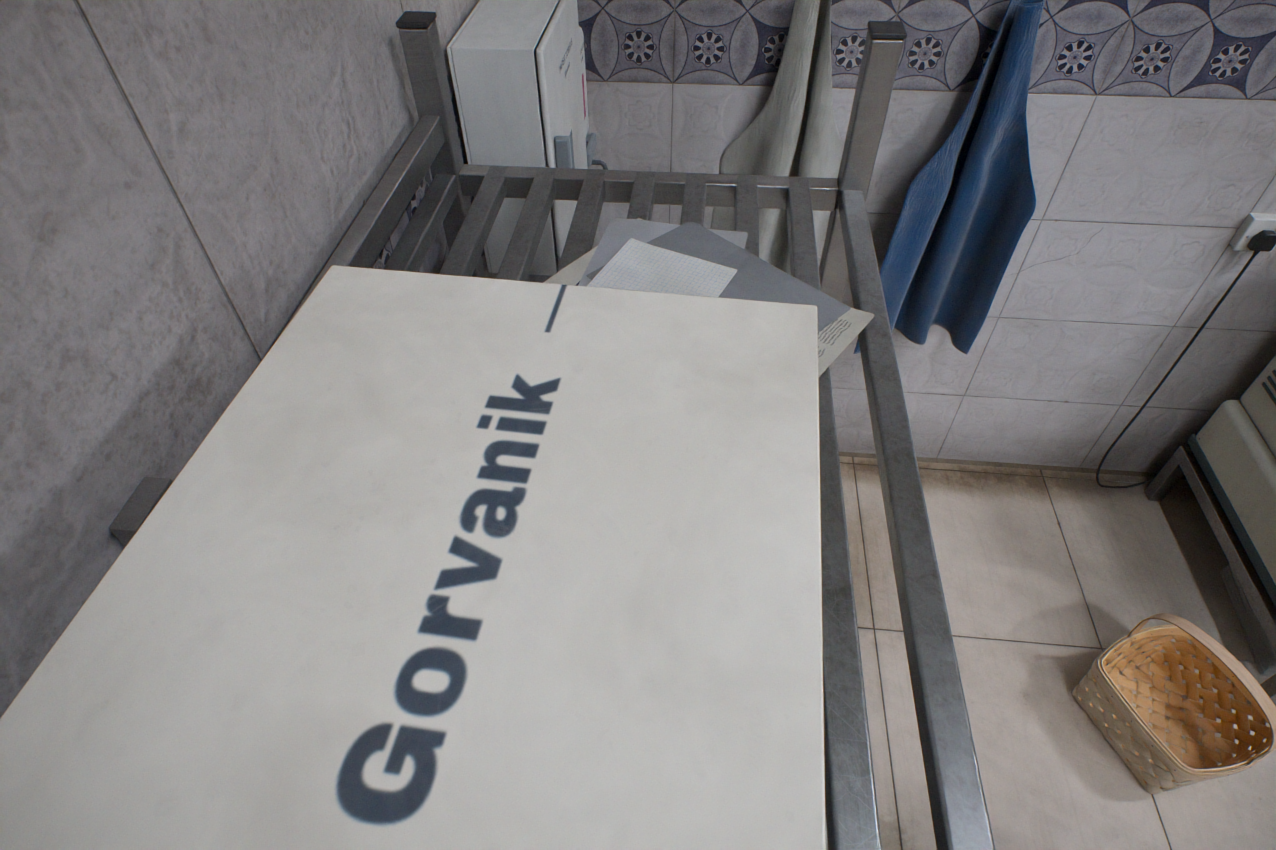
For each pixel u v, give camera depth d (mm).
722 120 1708
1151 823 1722
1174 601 2106
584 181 862
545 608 300
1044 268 1903
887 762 1821
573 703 273
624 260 749
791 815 247
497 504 335
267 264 596
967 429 2350
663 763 258
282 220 613
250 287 575
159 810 250
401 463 353
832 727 434
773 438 360
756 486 340
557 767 258
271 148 591
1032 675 1965
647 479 344
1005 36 1509
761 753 260
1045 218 1803
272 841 243
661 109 1704
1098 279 1910
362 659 286
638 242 769
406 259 761
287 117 610
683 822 246
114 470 452
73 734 268
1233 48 1495
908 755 1832
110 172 434
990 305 1851
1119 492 2368
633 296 437
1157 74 1544
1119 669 1957
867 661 1998
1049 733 1863
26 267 384
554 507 334
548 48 956
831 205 860
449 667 283
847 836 395
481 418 372
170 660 287
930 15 1507
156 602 304
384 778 256
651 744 263
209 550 321
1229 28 1470
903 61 1576
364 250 665
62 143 400
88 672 284
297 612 300
